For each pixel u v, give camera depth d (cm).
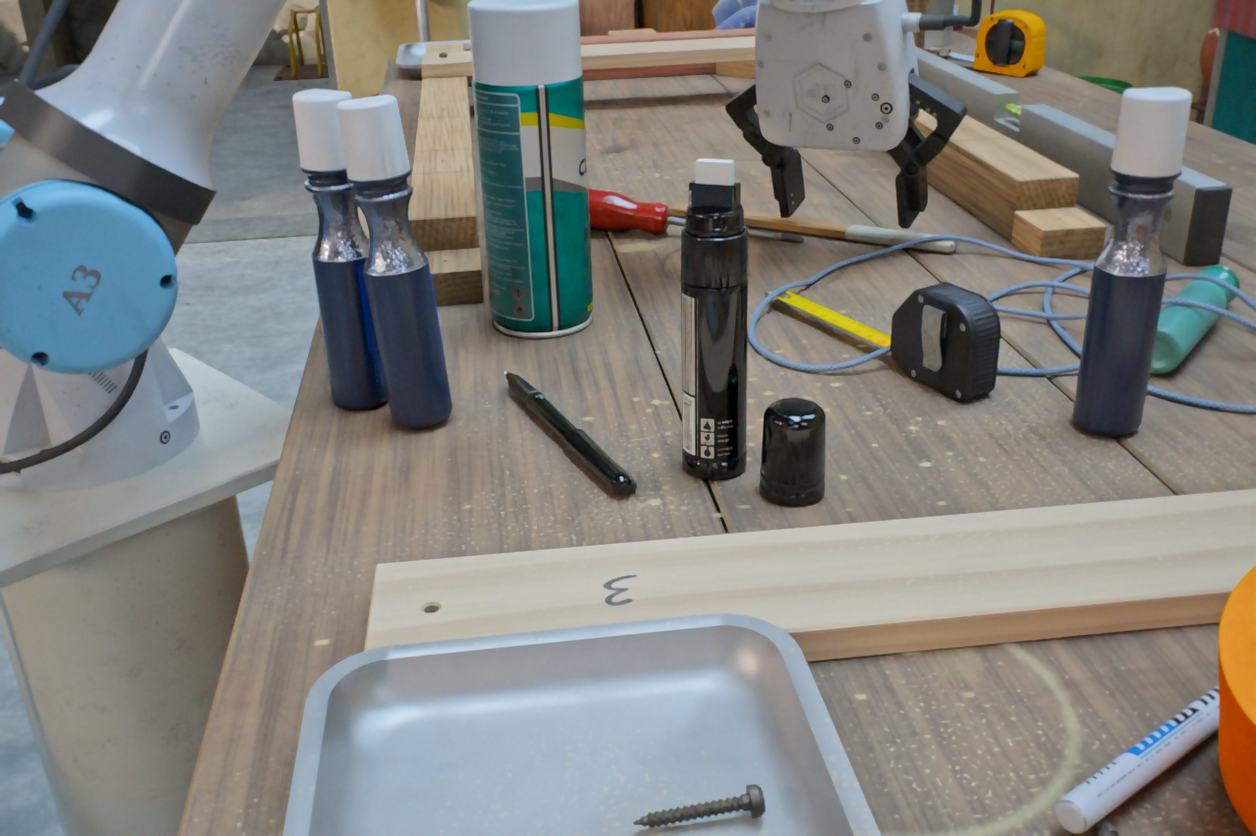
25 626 73.4
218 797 38.0
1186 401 61.1
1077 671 42.3
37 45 57.7
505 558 47.2
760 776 37.8
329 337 61.7
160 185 56.6
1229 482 54.0
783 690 39.7
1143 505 49.5
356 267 60.0
